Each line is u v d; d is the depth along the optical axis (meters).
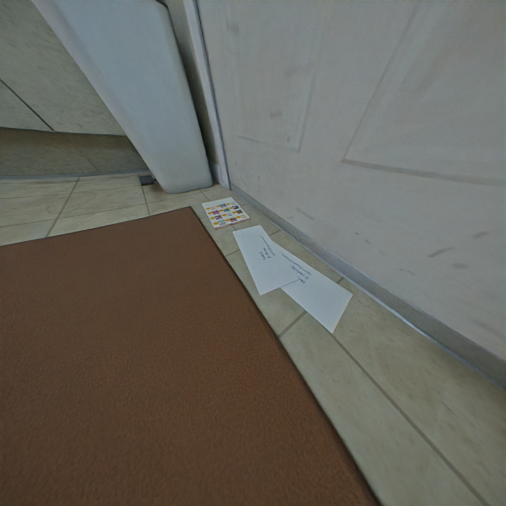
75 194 0.540
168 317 0.225
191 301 0.244
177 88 0.411
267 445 0.145
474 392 0.183
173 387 0.171
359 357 0.197
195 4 0.317
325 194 0.244
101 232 0.378
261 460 0.140
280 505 0.129
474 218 0.140
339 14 0.159
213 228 0.410
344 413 0.163
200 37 0.338
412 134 0.146
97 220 0.428
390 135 0.156
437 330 0.203
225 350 0.194
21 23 0.445
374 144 0.168
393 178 0.168
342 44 0.163
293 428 0.151
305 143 0.235
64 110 0.527
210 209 0.490
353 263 0.259
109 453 0.146
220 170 0.595
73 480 0.140
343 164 0.202
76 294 0.256
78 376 0.183
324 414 0.158
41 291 0.261
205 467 0.138
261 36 0.228
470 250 0.150
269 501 0.129
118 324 0.220
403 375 0.187
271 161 0.320
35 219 0.422
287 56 0.207
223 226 0.417
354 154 0.185
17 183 0.576
